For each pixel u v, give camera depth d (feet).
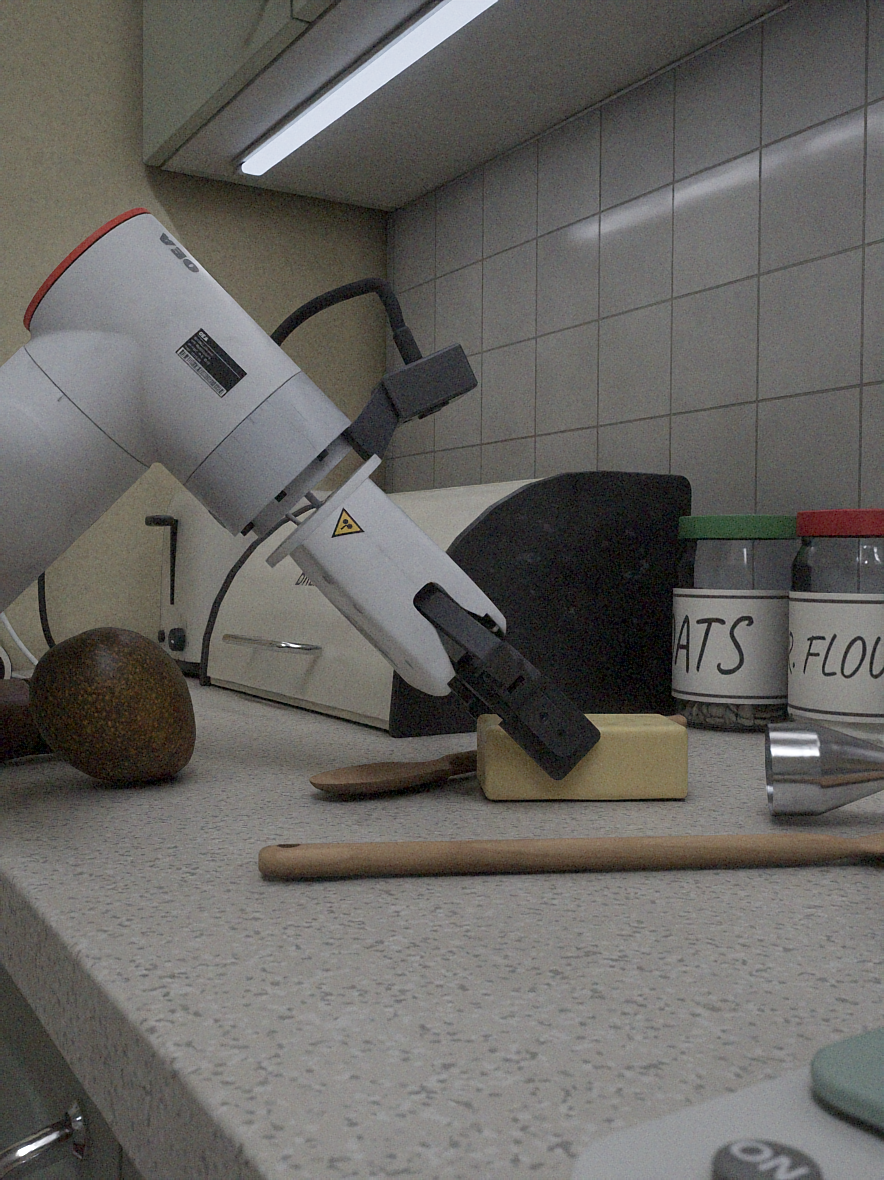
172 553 3.898
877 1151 0.600
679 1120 0.633
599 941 1.167
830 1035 0.936
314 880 1.385
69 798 1.856
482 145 3.962
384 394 1.828
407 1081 0.848
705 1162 0.588
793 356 2.930
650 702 2.885
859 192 2.754
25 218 4.036
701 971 1.082
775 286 2.979
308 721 2.782
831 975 1.074
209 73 3.590
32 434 1.597
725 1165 0.563
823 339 2.849
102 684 1.838
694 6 2.968
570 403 3.715
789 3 2.927
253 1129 0.775
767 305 3.003
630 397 3.465
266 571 3.408
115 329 1.673
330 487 4.664
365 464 1.779
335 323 4.656
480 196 4.152
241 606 3.423
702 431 3.208
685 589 2.695
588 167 3.626
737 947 1.151
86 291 1.662
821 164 2.850
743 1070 0.870
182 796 1.878
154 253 1.697
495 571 2.637
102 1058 1.049
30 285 4.051
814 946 1.156
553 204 3.783
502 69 3.353
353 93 3.383
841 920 1.242
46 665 1.874
